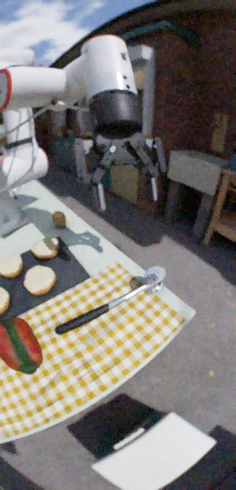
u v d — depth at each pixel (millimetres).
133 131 215
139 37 785
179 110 1321
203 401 575
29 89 150
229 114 1183
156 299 312
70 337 249
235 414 448
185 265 1397
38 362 174
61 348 232
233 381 629
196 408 548
